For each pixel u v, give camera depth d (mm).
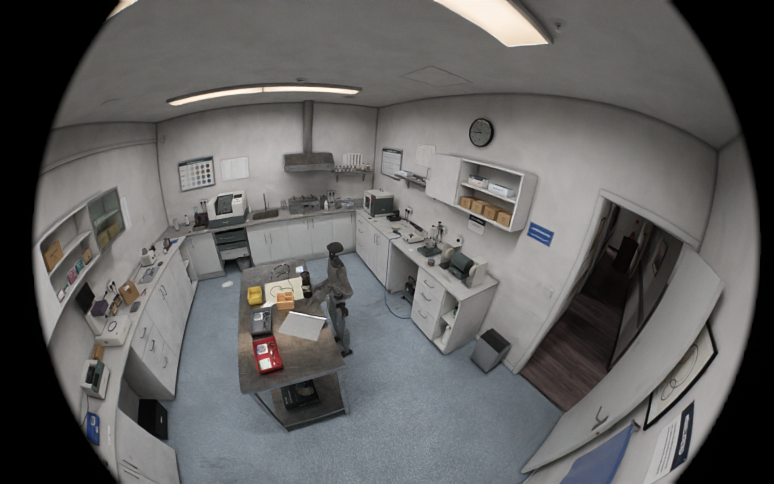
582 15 287
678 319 410
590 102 1022
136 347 797
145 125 1444
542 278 1739
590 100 1013
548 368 2062
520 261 1937
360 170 4221
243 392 898
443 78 1647
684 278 481
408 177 3139
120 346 626
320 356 1248
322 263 3863
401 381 2000
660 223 743
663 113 459
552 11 361
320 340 1365
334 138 3687
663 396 280
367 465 1187
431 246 2587
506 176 1905
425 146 2878
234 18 461
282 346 1258
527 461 1101
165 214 2436
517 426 1466
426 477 1107
